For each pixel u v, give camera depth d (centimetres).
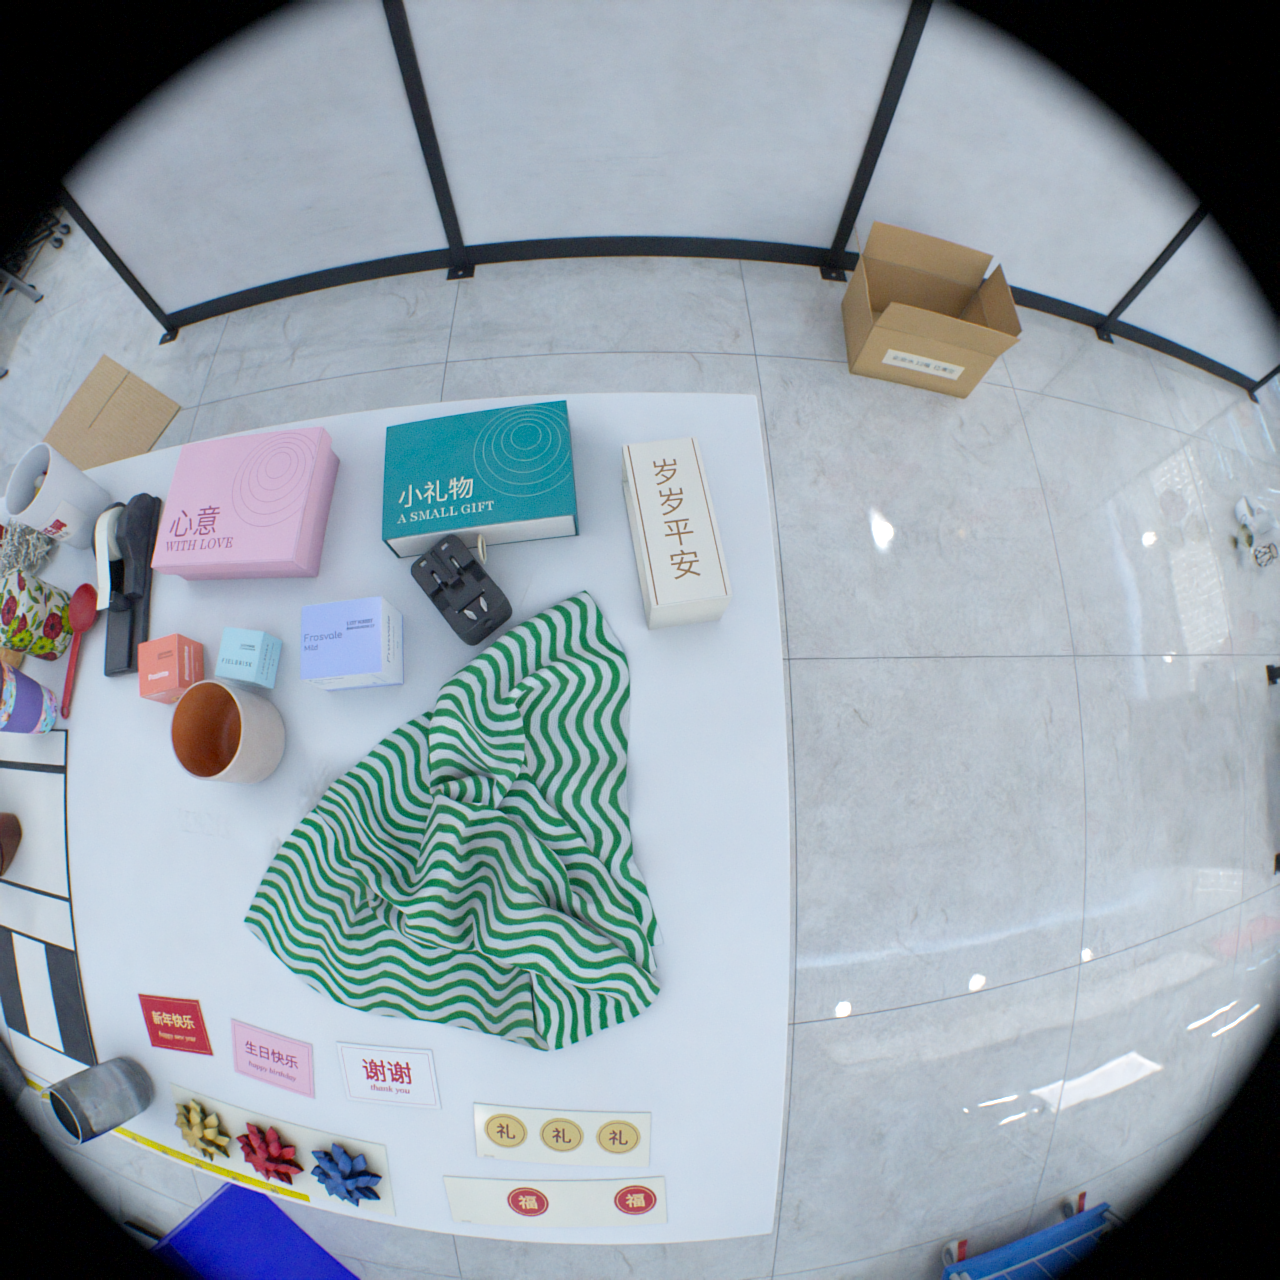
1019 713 139.5
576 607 53.5
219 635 54.5
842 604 144.2
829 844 134.5
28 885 49.0
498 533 53.5
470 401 58.7
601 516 56.4
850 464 150.9
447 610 50.6
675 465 50.2
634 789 52.2
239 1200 105.2
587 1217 44.5
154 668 49.3
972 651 142.3
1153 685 140.7
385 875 47.9
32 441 157.4
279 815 51.6
